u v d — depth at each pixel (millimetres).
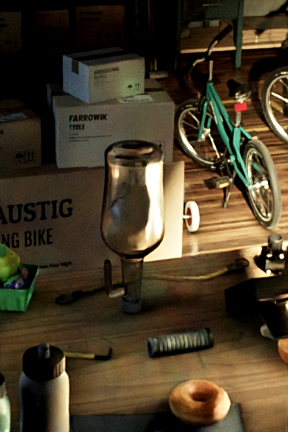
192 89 6800
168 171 3600
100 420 1696
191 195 5079
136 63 3542
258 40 7377
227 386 1803
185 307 2068
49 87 3646
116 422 1692
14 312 2032
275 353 1911
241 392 1787
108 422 1691
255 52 7757
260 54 7705
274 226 4628
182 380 1818
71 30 7209
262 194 5114
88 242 3586
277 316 1972
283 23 7585
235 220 4806
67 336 1950
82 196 3521
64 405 1464
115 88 3519
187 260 2269
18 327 1977
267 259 2197
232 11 7117
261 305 2009
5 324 1987
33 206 3472
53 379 1445
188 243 4556
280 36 7434
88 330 1973
